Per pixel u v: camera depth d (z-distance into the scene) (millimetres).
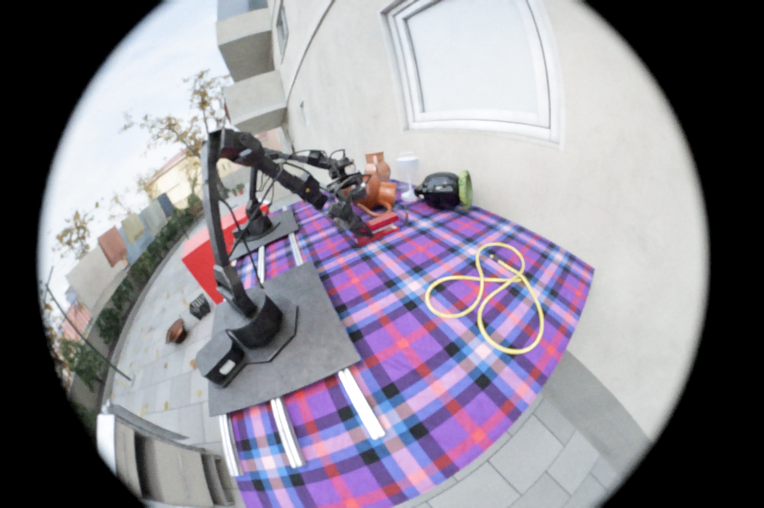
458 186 629
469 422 208
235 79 3981
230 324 313
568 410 473
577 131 254
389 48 644
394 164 1258
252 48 2525
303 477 158
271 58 3325
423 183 746
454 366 295
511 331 315
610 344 299
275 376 299
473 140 645
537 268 424
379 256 592
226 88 2604
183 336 1418
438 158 882
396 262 556
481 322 352
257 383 285
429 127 865
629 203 181
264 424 236
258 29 1784
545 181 455
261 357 325
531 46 191
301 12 837
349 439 219
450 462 162
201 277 1203
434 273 493
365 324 406
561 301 322
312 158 648
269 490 123
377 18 492
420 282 477
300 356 333
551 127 351
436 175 689
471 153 692
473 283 440
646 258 151
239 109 3181
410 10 374
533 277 405
